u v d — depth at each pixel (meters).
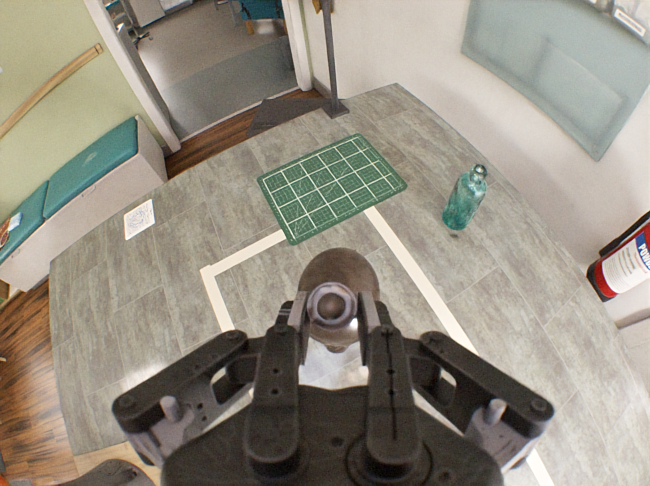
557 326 0.457
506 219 0.580
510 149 0.772
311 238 0.602
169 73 2.518
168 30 3.469
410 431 0.053
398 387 0.071
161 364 0.501
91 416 0.443
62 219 1.221
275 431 0.054
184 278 0.586
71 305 0.578
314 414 0.069
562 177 0.628
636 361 0.535
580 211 0.611
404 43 0.933
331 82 0.691
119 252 0.637
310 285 0.169
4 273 1.117
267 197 0.659
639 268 0.376
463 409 0.080
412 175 0.655
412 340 0.109
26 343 1.235
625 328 0.527
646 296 0.446
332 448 0.058
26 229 1.083
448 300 0.514
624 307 0.533
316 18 1.382
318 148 0.721
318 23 1.399
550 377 0.414
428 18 0.747
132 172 1.320
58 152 1.269
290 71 2.159
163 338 0.526
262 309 0.541
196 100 2.125
